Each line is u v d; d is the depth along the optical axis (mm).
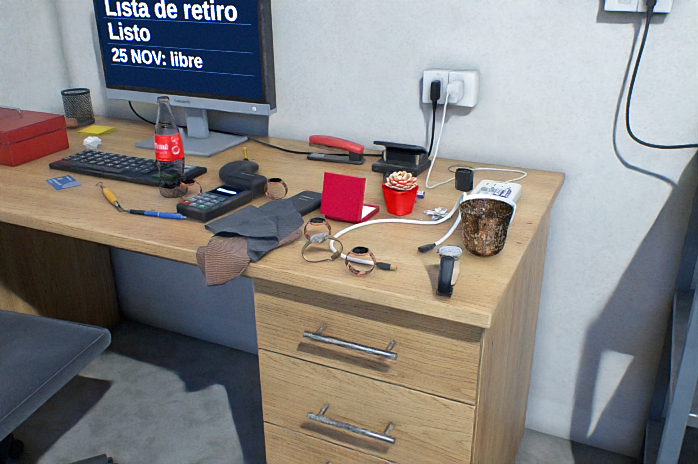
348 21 1636
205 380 2070
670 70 1378
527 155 1570
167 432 1852
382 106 1681
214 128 1930
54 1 2007
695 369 1075
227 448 1791
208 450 1785
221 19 1586
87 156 1634
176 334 2315
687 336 1061
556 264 1640
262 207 1308
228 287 2141
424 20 1556
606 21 1394
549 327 1711
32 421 1900
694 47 1344
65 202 1396
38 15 1965
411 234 1228
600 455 1754
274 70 1621
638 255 1546
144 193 1442
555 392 1774
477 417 1118
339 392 1204
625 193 1507
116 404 1967
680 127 1409
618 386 1690
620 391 1693
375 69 1652
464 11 1510
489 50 1518
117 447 1799
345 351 1162
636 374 1657
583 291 1636
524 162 1579
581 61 1444
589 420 1762
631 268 1565
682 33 1344
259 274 1127
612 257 1574
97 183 1473
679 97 1389
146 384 2054
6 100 1914
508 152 1587
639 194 1495
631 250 1549
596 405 1736
